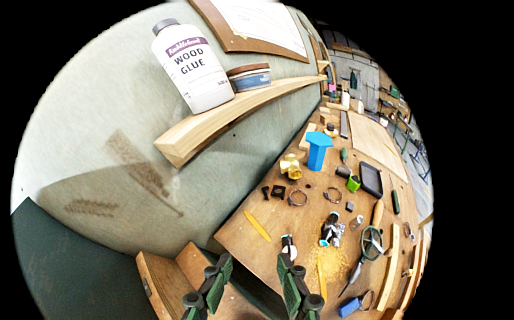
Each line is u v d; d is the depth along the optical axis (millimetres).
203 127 101
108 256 144
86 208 114
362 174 209
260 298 294
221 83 93
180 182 234
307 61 224
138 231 211
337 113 446
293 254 214
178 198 249
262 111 277
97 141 92
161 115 142
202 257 291
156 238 252
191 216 299
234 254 313
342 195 250
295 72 254
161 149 147
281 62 188
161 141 123
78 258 76
